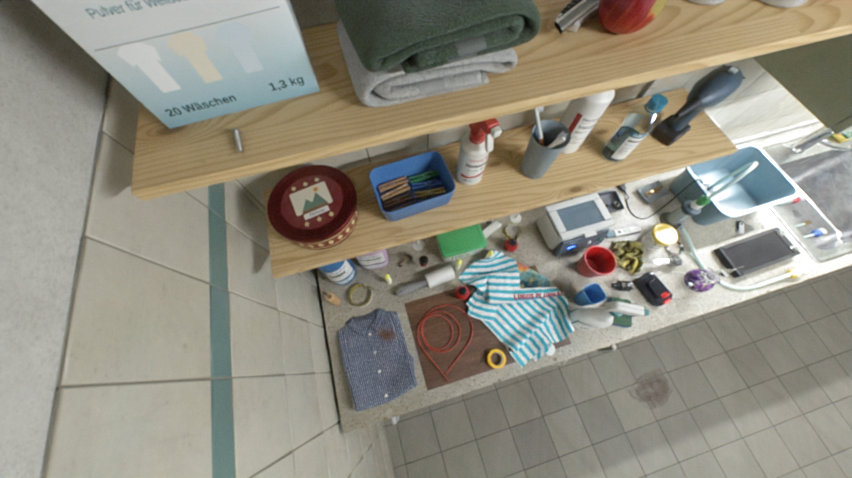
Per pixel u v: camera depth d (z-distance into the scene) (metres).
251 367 0.563
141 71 0.301
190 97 0.339
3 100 0.288
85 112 0.371
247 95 0.359
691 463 1.616
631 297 1.088
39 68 0.330
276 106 0.377
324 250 0.655
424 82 0.364
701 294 1.090
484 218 0.682
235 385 0.503
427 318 1.064
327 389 0.941
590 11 0.425
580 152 0.751
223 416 0.455
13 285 0.258
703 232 1.186
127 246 0.371
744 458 1.622
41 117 0.318
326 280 1.123
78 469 0.262
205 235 0.533
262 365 0.603
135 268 0.373
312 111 0.373
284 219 0.609
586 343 1.028
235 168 0.341
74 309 0.294
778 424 1.683
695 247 1.161
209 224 0.556
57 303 0.286
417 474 1.608
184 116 0.356
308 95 0.384
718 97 0.620
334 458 0.843
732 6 0.447
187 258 0.471
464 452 1.644
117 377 0.316
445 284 1.113
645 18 0.386
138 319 0.359
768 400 1.729
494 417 1.708
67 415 0.265
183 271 0.455
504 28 0.333
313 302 1.037
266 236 0.795
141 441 0.323
